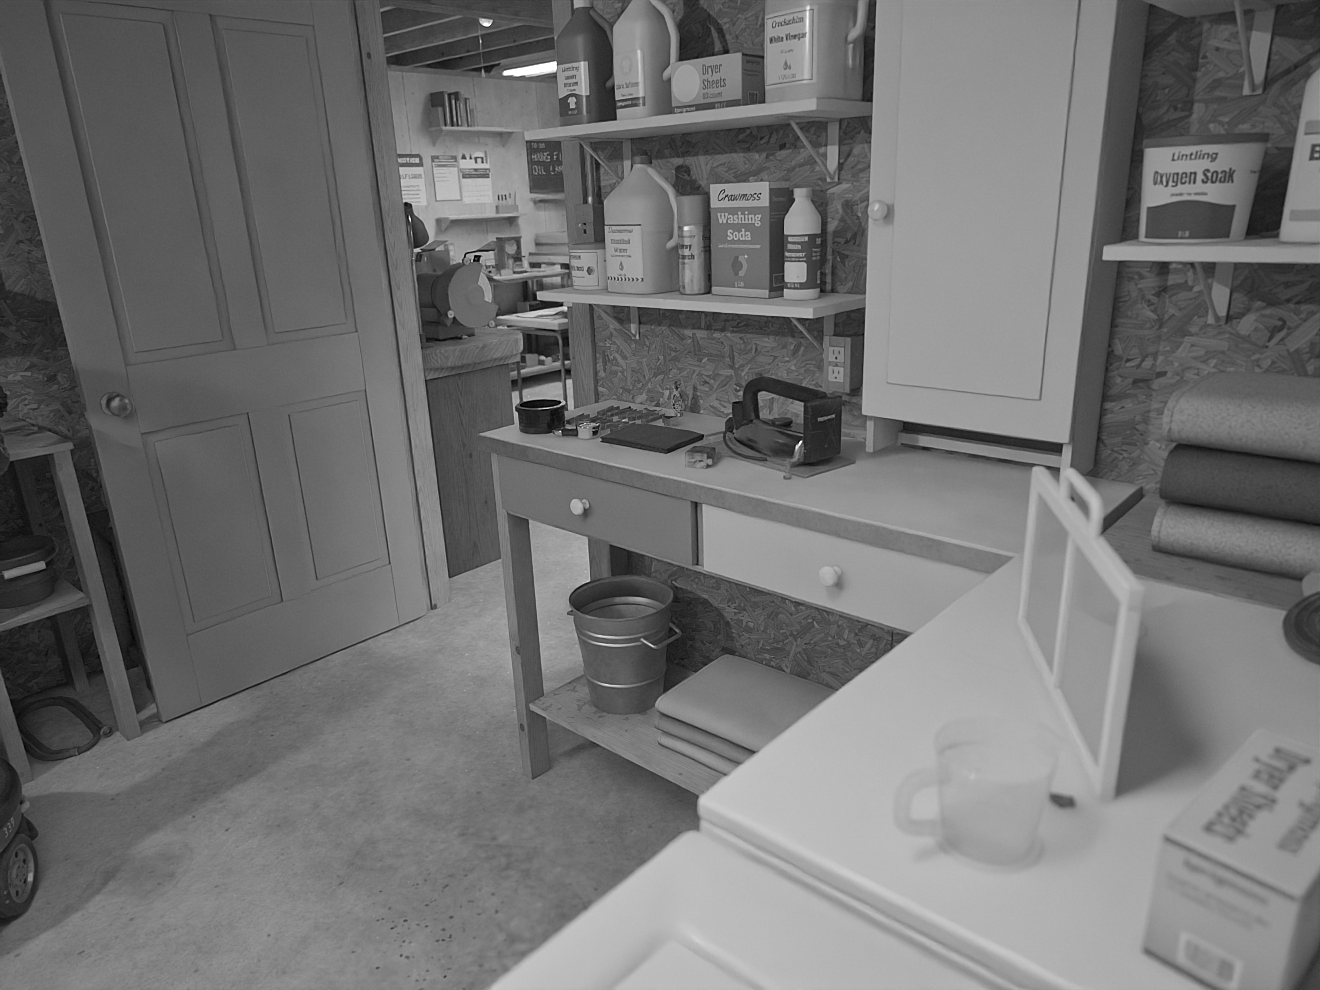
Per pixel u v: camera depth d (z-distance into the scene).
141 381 2.409
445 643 3.046
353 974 1.748
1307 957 0.557
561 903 1.903
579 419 2.110
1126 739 0.812
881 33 1.474
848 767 0.789
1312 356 1.324
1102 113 1.294
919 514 1.429
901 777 0.773
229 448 2.617
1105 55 1.273
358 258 2.796
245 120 2.481
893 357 1.606
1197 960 0.560
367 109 2.765
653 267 1.913
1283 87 1.265
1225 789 0.593
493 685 2.769
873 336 1.627
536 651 2.234
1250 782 0.599
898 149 1.501
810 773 0.783
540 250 7.425
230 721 2.632
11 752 2.340
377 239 2.873
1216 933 0.547
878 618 1.451
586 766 2.357
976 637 1.005
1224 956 0.546
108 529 2.685
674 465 1.739
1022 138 1.369
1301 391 1.165
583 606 2.249
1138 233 1.432
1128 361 1.490
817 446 1.649
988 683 0.912
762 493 1.558
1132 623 0.682
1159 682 0.901
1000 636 1.005
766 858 0.721
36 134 2.140
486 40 5.770
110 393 2.356
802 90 1.551
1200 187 1.196
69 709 2.711
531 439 1.969
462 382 3.435
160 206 2.366
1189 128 1.351
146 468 2.458
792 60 1.549
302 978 1.743
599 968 0.594
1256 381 1.225
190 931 1.869
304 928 1.864
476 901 1.918
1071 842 0.689
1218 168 1.182
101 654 2.491
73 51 2.165
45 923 1.905
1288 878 0.517
